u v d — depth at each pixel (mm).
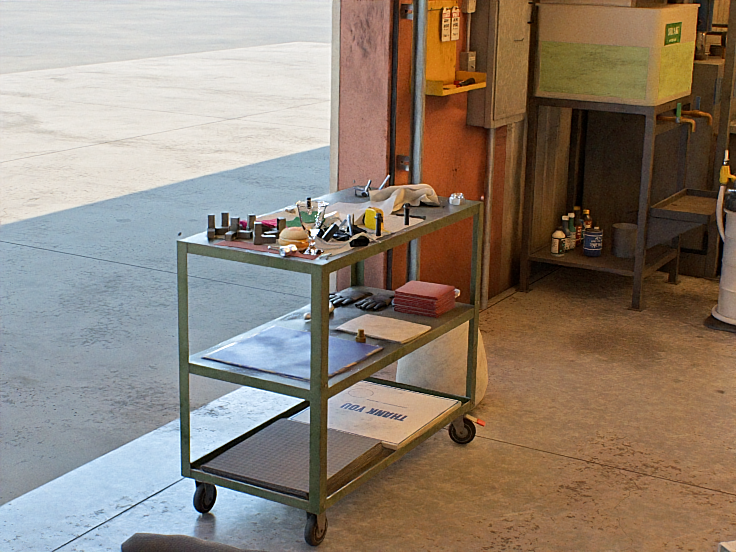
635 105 6041
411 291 4347
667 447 4567
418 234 3972
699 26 6794
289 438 4114
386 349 3968
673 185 6888
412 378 4795
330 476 3831
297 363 3809
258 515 3966
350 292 4543
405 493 4145
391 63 5160
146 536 3673
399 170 5356
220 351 3903
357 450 4028
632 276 6881
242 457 3955
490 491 4173
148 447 4469
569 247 6563
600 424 4770
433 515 3991
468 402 4510
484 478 4272
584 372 5339
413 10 5103
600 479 4284
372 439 4120
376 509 4025
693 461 4449
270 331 4107
